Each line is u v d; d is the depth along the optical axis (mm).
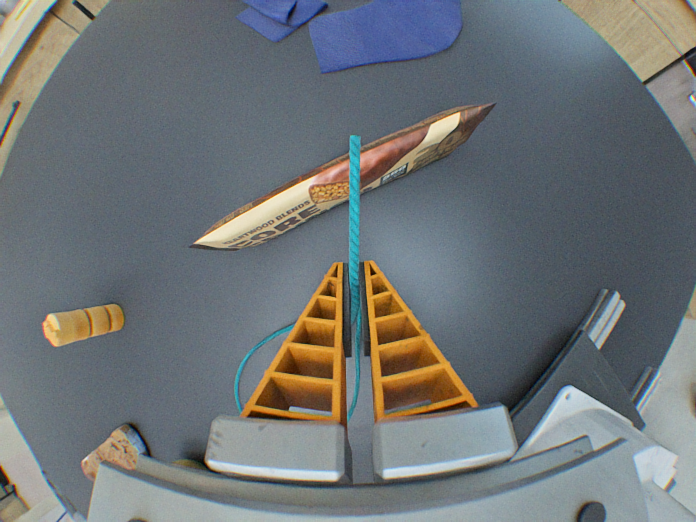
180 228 200
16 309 219
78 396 211
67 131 210
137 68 204
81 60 211
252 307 197
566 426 144
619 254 181
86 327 157
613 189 181
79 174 208
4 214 222
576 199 183
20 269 217
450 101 188
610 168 180
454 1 184
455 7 184
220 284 198
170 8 202
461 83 188
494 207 188
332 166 135
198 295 199
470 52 187
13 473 1309
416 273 191
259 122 196
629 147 178
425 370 59
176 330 201
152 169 201
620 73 176
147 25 204
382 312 87
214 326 199
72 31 275
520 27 183
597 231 182
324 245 194
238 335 198
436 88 189
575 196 183
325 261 194
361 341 193
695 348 681
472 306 189
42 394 217
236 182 197
